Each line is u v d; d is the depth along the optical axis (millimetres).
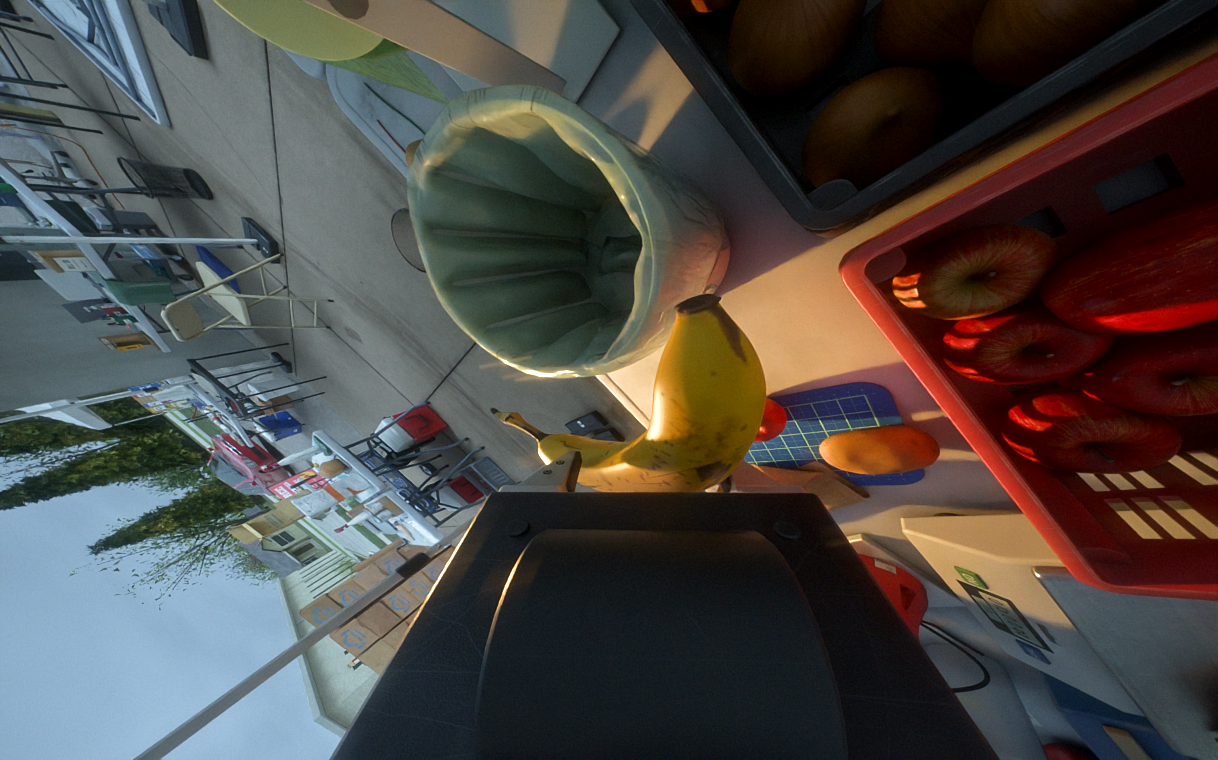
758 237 303
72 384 2845
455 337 1875
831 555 77
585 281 396
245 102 1549
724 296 349
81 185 3562
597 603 52
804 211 153
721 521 87
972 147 120
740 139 148
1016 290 197
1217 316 155
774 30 183
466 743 50
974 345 223
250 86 1472
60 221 1859
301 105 1395
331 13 183
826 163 209
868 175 208
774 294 325
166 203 2731
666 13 136
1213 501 197
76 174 3418
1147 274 153
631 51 269
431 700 55
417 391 2566
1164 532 195
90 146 2784
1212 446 225
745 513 90
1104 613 253
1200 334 179
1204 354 175
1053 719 483
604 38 266
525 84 278
